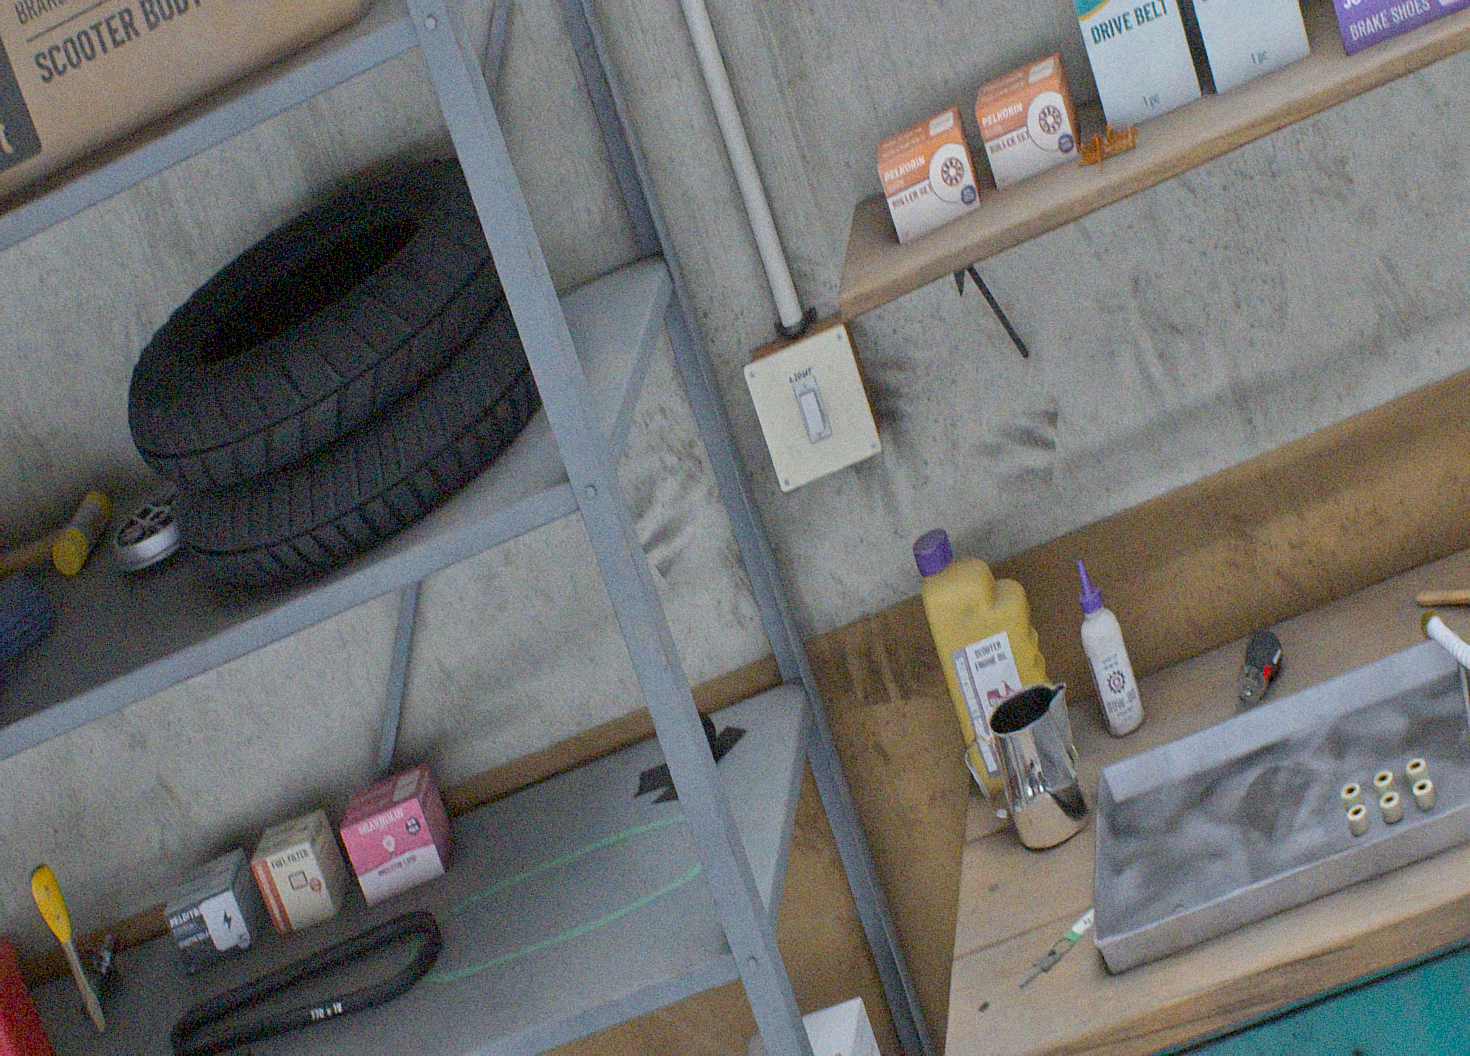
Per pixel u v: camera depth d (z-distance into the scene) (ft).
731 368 10.968
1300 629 10.860
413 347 9.617
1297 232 10.523
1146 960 9.680
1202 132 9.753
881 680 11.298
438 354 9.715
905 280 10.002
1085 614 10.755
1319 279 10.568
